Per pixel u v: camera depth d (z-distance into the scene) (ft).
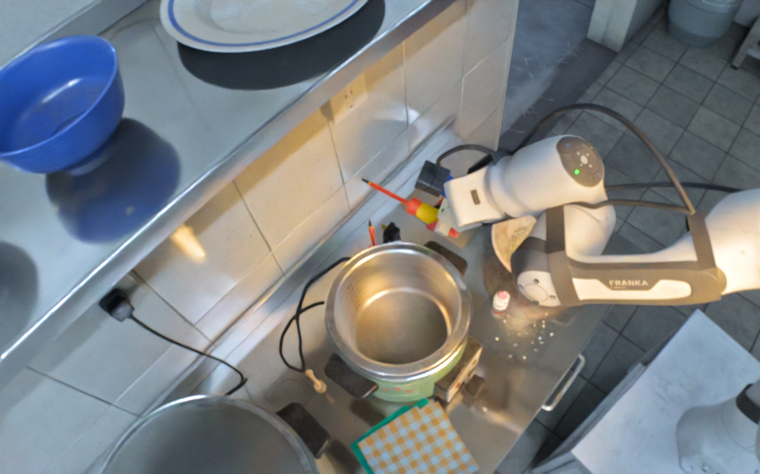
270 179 2.740
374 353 3.052
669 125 6.569
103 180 1.184
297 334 3.382
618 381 4.918
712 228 1.630
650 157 6.312
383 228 3.699
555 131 6.645
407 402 3.096
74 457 2.684
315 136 2.832
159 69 1.383
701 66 7.141
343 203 3.504
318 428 2.409
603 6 6.978
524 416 2.989
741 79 6.955
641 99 6.846
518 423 2.971
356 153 3.265
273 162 2.678
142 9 1.563
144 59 1.416
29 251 1.094
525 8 8.064
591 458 3.199
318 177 3.088
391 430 2.989
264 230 2.963
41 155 1.025
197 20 1.401
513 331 3.273
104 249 1.078
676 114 6.664
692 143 6.385
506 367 3.156
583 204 2.013
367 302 3.218
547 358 3.160
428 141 3.887
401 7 1.430
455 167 3.981
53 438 2.456
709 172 6.126
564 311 3.311
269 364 3.288
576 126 6.666
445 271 2.816
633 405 3.348
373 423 3.046
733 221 1.587
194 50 1.411
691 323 3.604
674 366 3.454
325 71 1.308
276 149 2.636
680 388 3.369
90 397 2.530
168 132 1.246
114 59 1.115
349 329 3.073
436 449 2.911
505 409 3.022
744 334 5.014
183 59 1.395
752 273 1.565
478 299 3.408
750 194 1.616
